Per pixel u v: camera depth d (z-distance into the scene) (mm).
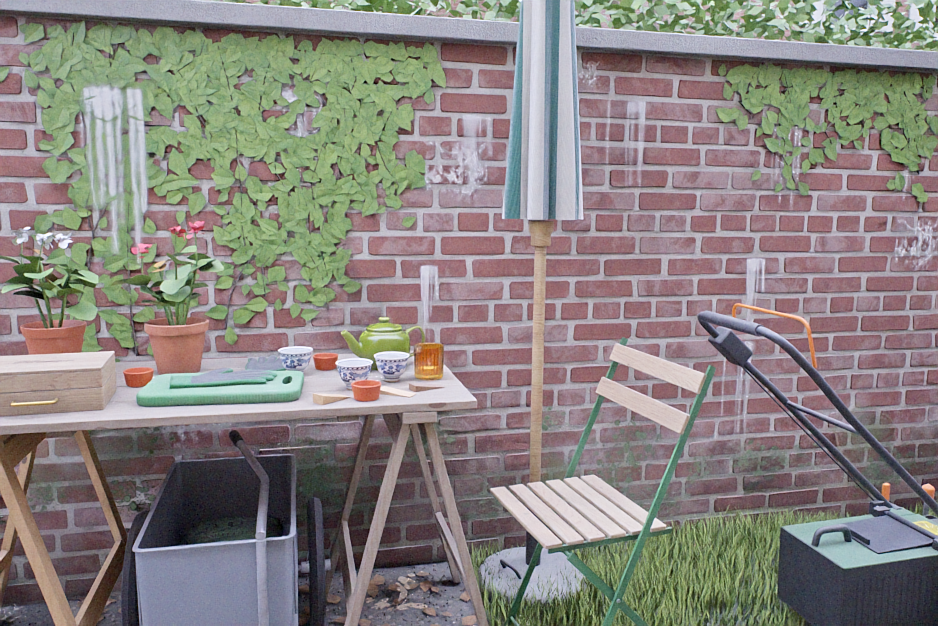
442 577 2408
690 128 2490
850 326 2749
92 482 2209
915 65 2611
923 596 1999
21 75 2014
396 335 1995
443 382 1890
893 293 2776
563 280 2462
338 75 2195
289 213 2220
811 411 2034
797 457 2778
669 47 2390
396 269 2329
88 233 2109
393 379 1879
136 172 2107
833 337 2742
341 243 2275
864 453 2847
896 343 2807
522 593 2042
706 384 1683
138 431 2219
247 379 1729
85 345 2142
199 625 1678
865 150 2659
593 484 1976
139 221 2136
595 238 2464
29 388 1559
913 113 2670
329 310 2295
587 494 1908
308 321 2288
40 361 1643
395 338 1986
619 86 2409
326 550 2408
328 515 2389
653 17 3676
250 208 2193
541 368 2232
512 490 1940
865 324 2763
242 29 2126
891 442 2874
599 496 1895
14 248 2069
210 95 2123
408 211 2311
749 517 2670
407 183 2288
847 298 2729
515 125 2096
